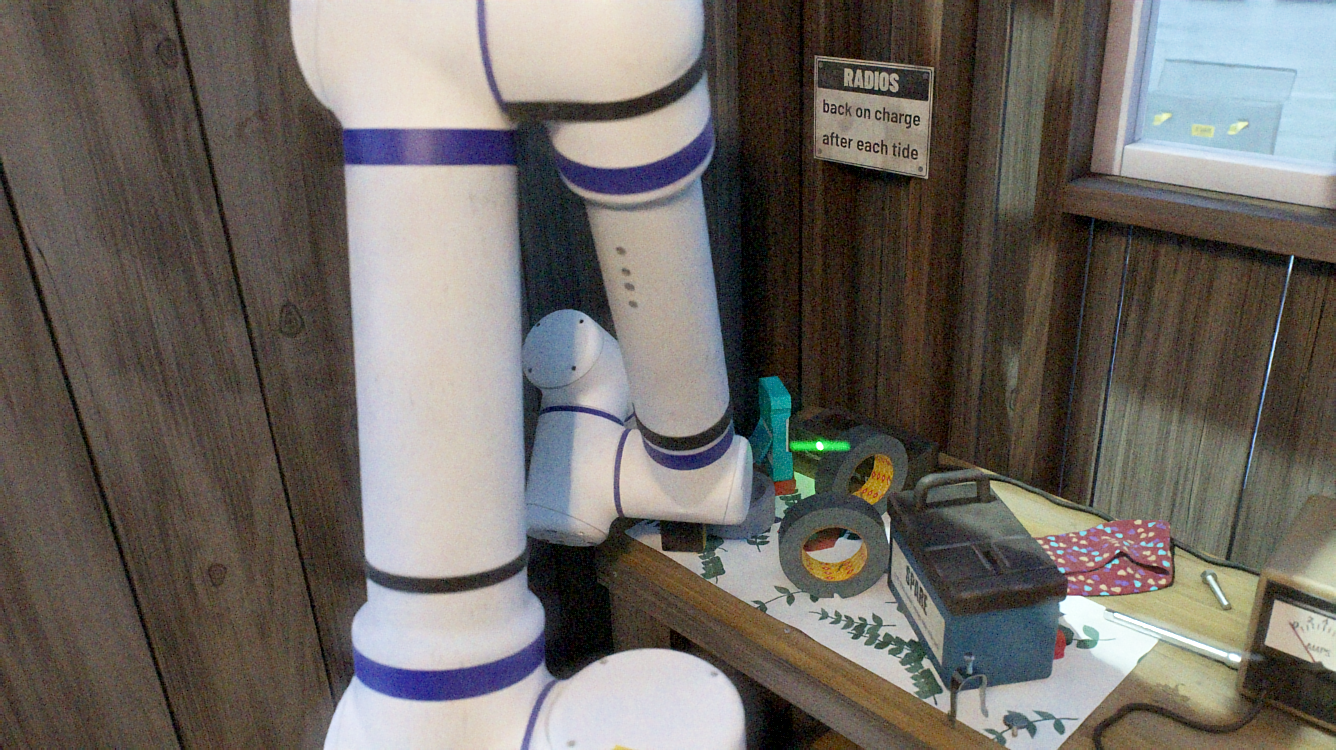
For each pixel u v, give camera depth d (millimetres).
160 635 1225
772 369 1778
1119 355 1464
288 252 1204
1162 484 1480
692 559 1407
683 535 1404
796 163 1636
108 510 1155
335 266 1249
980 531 1196
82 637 1163
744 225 1716
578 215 1482
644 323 950
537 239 1444
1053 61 1304
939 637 1159
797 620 1280
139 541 1177
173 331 1139
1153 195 1279
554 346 1213
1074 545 1389
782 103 1577
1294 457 1339
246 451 1236
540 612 904
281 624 1333
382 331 798
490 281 806
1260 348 1325
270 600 1312
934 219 1515
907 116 1473
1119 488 1531
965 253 1588
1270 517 1386
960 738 1102
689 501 1157
